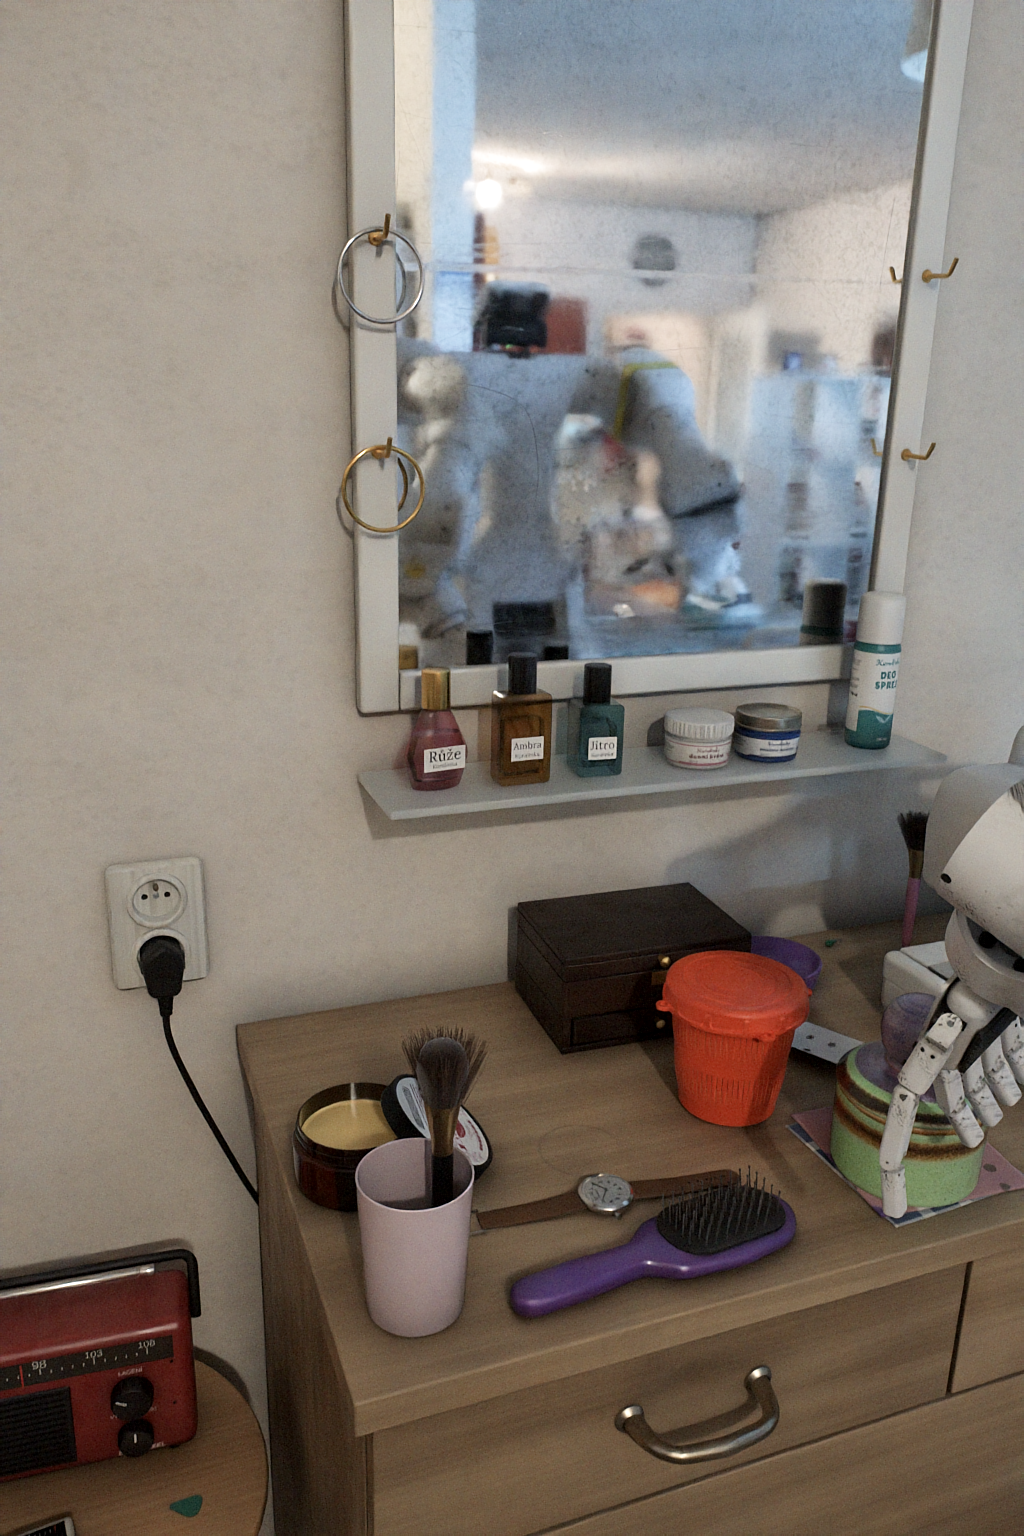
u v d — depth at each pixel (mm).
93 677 956
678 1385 771
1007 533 1241
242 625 986
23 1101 1038
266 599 987
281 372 939
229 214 894
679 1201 787
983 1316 864
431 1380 683
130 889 1001
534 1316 726
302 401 951
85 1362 931
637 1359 751
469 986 1166
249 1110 1119
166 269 889
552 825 1147
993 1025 675
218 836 1031
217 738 1006
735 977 935
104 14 830
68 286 870
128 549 937
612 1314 736
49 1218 1079
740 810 1221
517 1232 807
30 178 842
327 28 881
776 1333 790
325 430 964
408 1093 861
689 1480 802
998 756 1326
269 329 927
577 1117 938
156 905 1027
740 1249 771
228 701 1000
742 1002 896
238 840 1039
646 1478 786
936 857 1010
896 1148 688
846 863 1292
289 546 981
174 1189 1115
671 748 1089
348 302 903
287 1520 1136
